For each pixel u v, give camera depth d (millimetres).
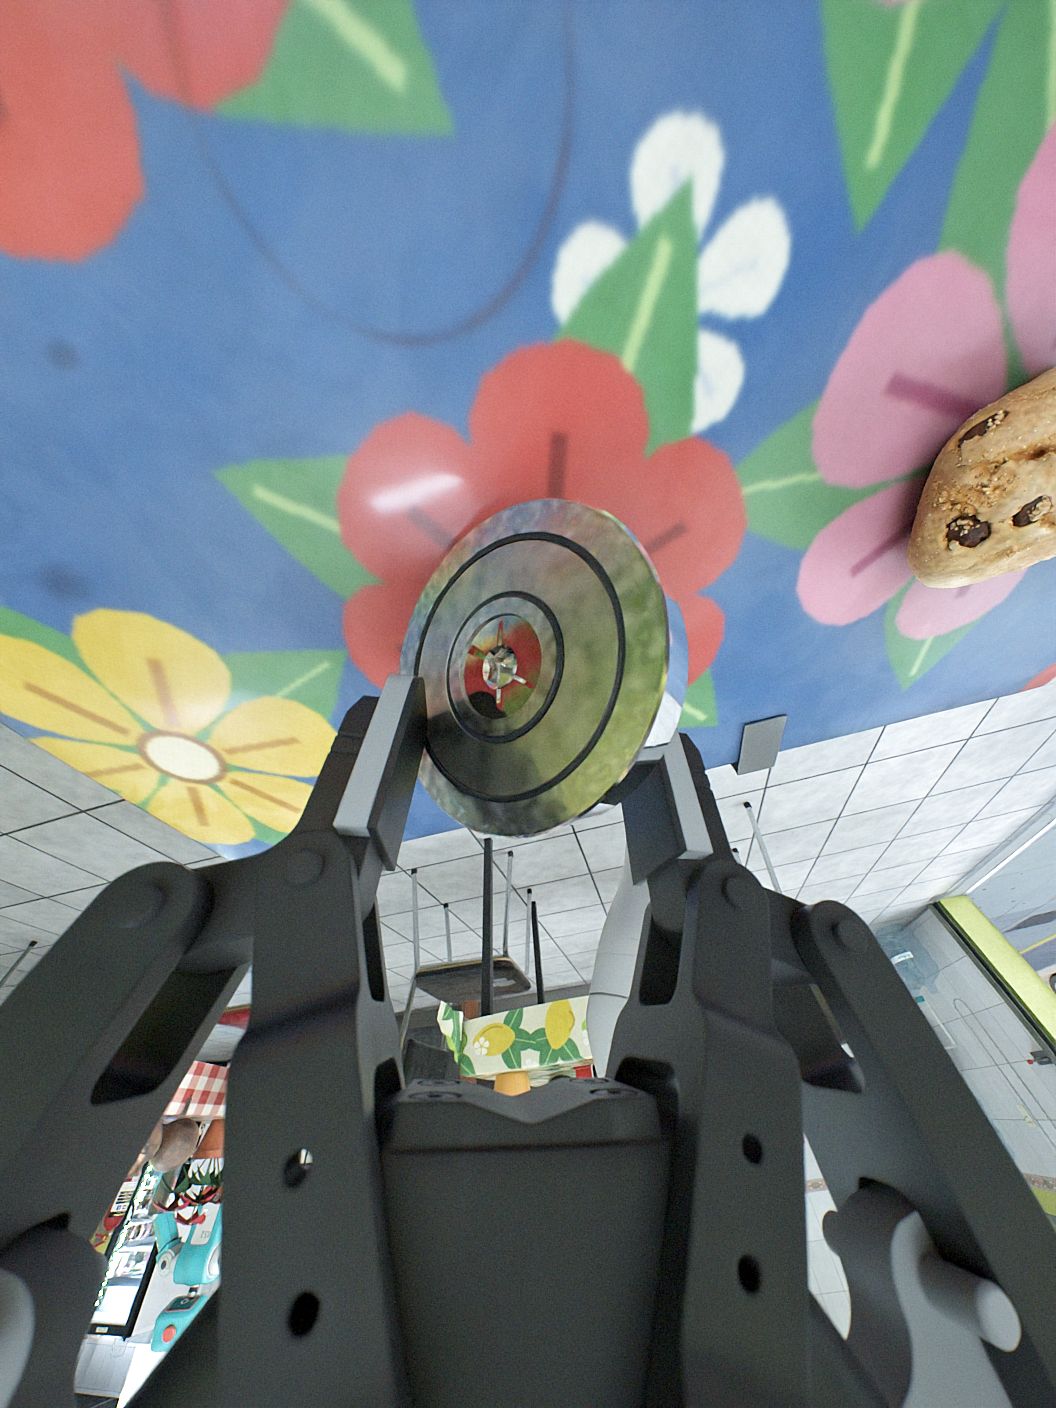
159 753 140
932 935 2859
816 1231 3219
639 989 66
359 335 72
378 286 68
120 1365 3556
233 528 93
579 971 3002
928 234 69
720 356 80
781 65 55
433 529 98
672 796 72
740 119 58
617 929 325
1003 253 71
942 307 76
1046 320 78
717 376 82
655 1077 61
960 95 57
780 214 66
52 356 69
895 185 64
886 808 1699
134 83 50
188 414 77
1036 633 139
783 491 99
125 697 122
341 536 97
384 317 71
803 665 140
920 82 56
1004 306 76
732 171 62
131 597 101
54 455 79
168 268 63
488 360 77
